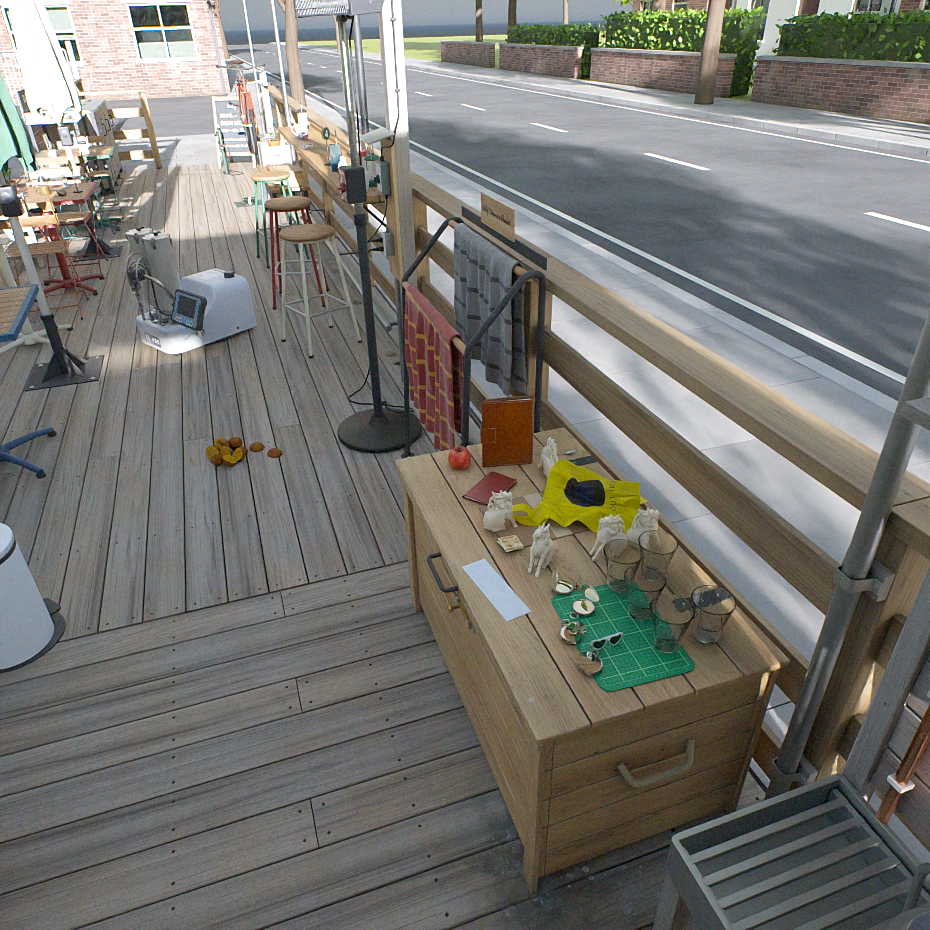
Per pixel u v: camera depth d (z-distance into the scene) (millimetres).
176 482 3277
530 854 1635
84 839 1842
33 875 1766
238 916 1673
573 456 2246
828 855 1267
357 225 3065
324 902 1695
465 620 1787
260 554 2817
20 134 3641
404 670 2296
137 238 4312
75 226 7604
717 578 1834
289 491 3192
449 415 2610
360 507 3073
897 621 1312
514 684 1483
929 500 1234
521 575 1773
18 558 2267
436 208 3341
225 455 3384
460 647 2000
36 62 5712
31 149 3762
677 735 1565
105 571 2766
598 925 1638
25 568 2309
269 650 2386
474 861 1770
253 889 1725
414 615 2507
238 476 3308
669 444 1927
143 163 11046
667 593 1705
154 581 2694
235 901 1702
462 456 2163
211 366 4386
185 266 6233
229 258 6415
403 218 3609
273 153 8061
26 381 4266
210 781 1982
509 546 1840
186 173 10200
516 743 1628
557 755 1453
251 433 3653
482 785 1945
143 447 3558
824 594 1477
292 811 1893
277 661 2341
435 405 2757
